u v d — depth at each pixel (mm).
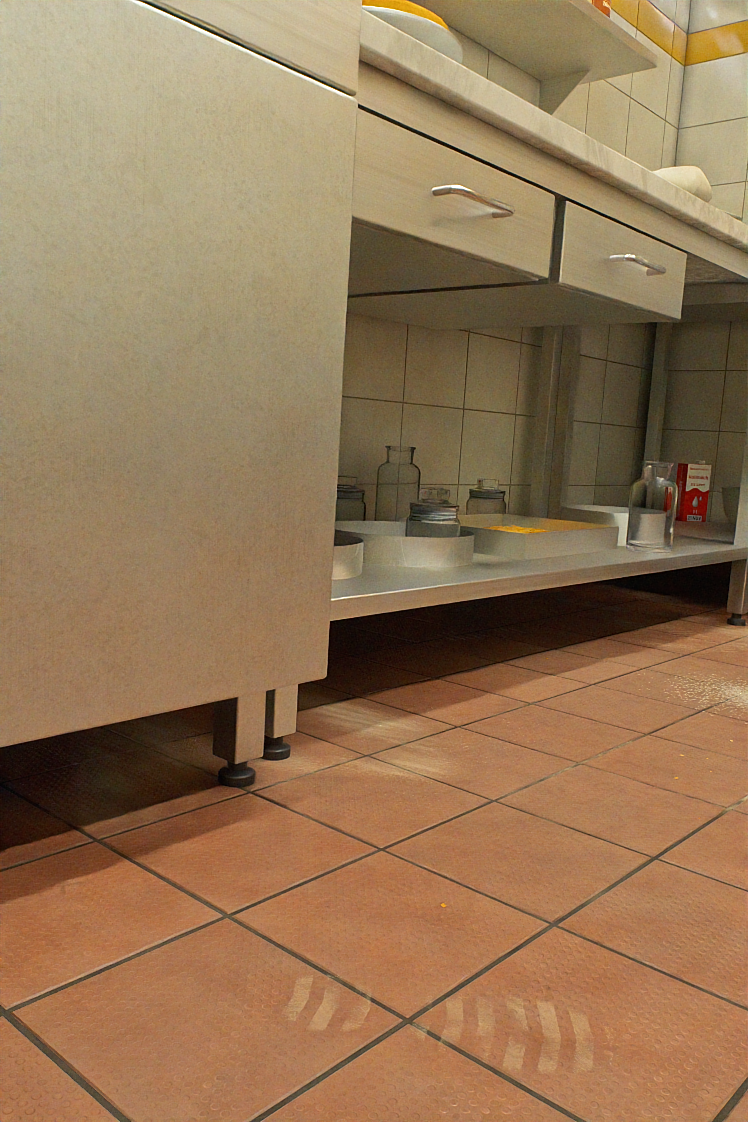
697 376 3198
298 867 905
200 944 760
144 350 826
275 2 887
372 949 768
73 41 741
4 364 734
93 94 759
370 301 1867
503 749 1293
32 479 763
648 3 2937
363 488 2252
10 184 718
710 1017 702
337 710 1431
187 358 860
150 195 810
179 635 895
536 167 1444
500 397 2623
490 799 1112
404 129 1216
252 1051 633
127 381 817
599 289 1632
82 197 763
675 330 3239
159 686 886
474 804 1089
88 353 786
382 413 2267
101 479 811
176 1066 613
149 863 895
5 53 703
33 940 751
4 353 732
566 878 916
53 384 766
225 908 819
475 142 1326
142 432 835
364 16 1097
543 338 2679
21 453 754
